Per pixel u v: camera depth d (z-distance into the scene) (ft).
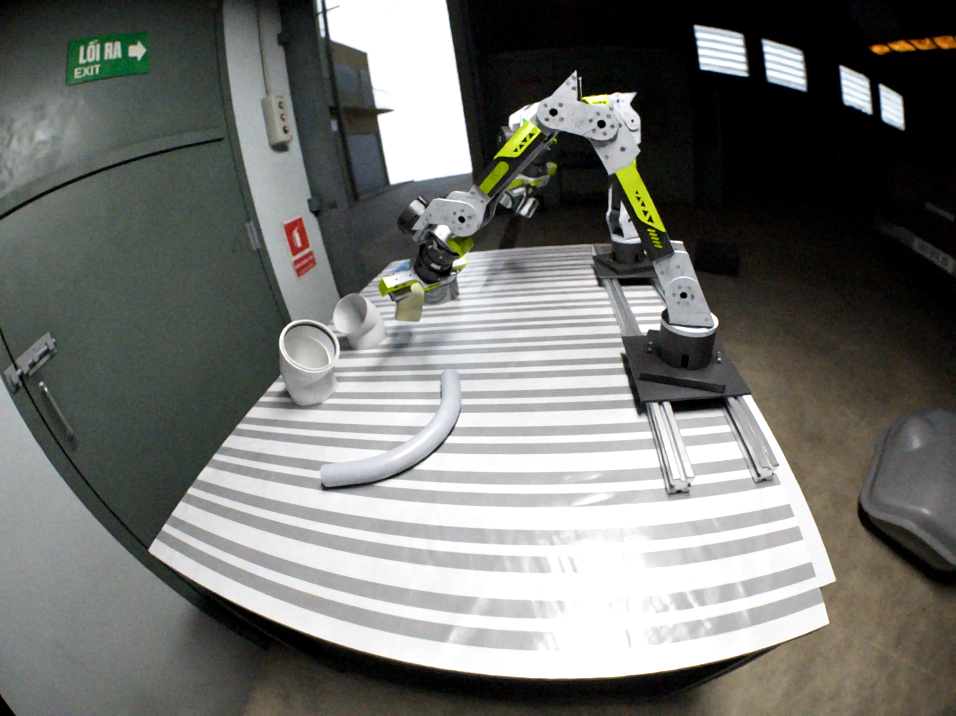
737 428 1.482
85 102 0.984
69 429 1.174
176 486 2.104
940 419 2.007
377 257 14.428
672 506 1.273
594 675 0.791
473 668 0.869
